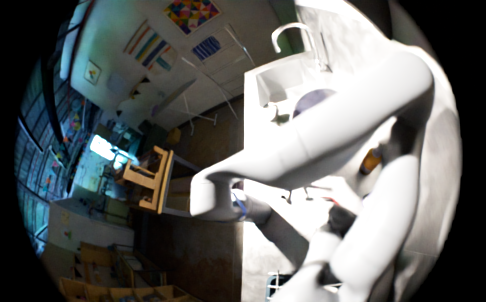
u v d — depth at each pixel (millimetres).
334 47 399
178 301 993
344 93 118
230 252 1340
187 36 1339
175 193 1956
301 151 141
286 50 1520
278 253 402
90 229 1495
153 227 2256
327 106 129
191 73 1929
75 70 1054
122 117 2709
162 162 1337
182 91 1807
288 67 862
